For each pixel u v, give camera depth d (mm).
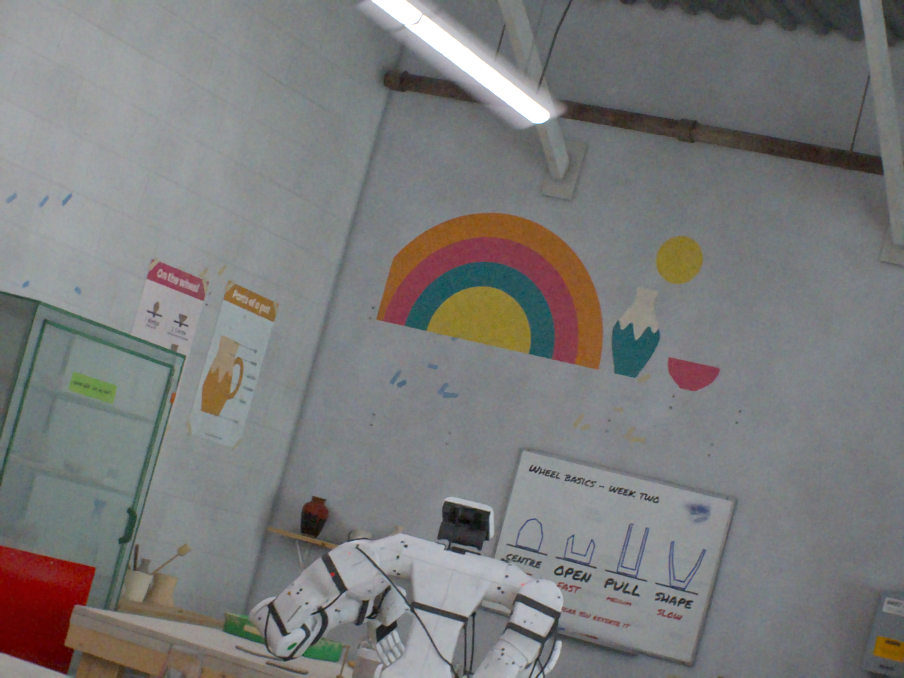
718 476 9452
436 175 10255
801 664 9151
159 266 9031
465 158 10214
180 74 8886
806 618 9181
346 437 10178
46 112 8161
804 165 9567
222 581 9976
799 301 9459
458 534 5402
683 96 9850
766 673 9202
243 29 9227
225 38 9121
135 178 8757
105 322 8773
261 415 9994
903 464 9146
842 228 9445
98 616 6211
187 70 8925
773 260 9540
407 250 10239
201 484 9656
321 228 10136
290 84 9646
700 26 9882
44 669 4833
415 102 10372
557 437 9774
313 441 10240
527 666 5620
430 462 9990
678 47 9905
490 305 10022
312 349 10285
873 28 8317
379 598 5684
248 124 9412
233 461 9857
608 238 9861
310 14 9673
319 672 6283
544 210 10008
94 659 6237
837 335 9364
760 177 9636
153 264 8988
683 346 9626
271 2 9375
